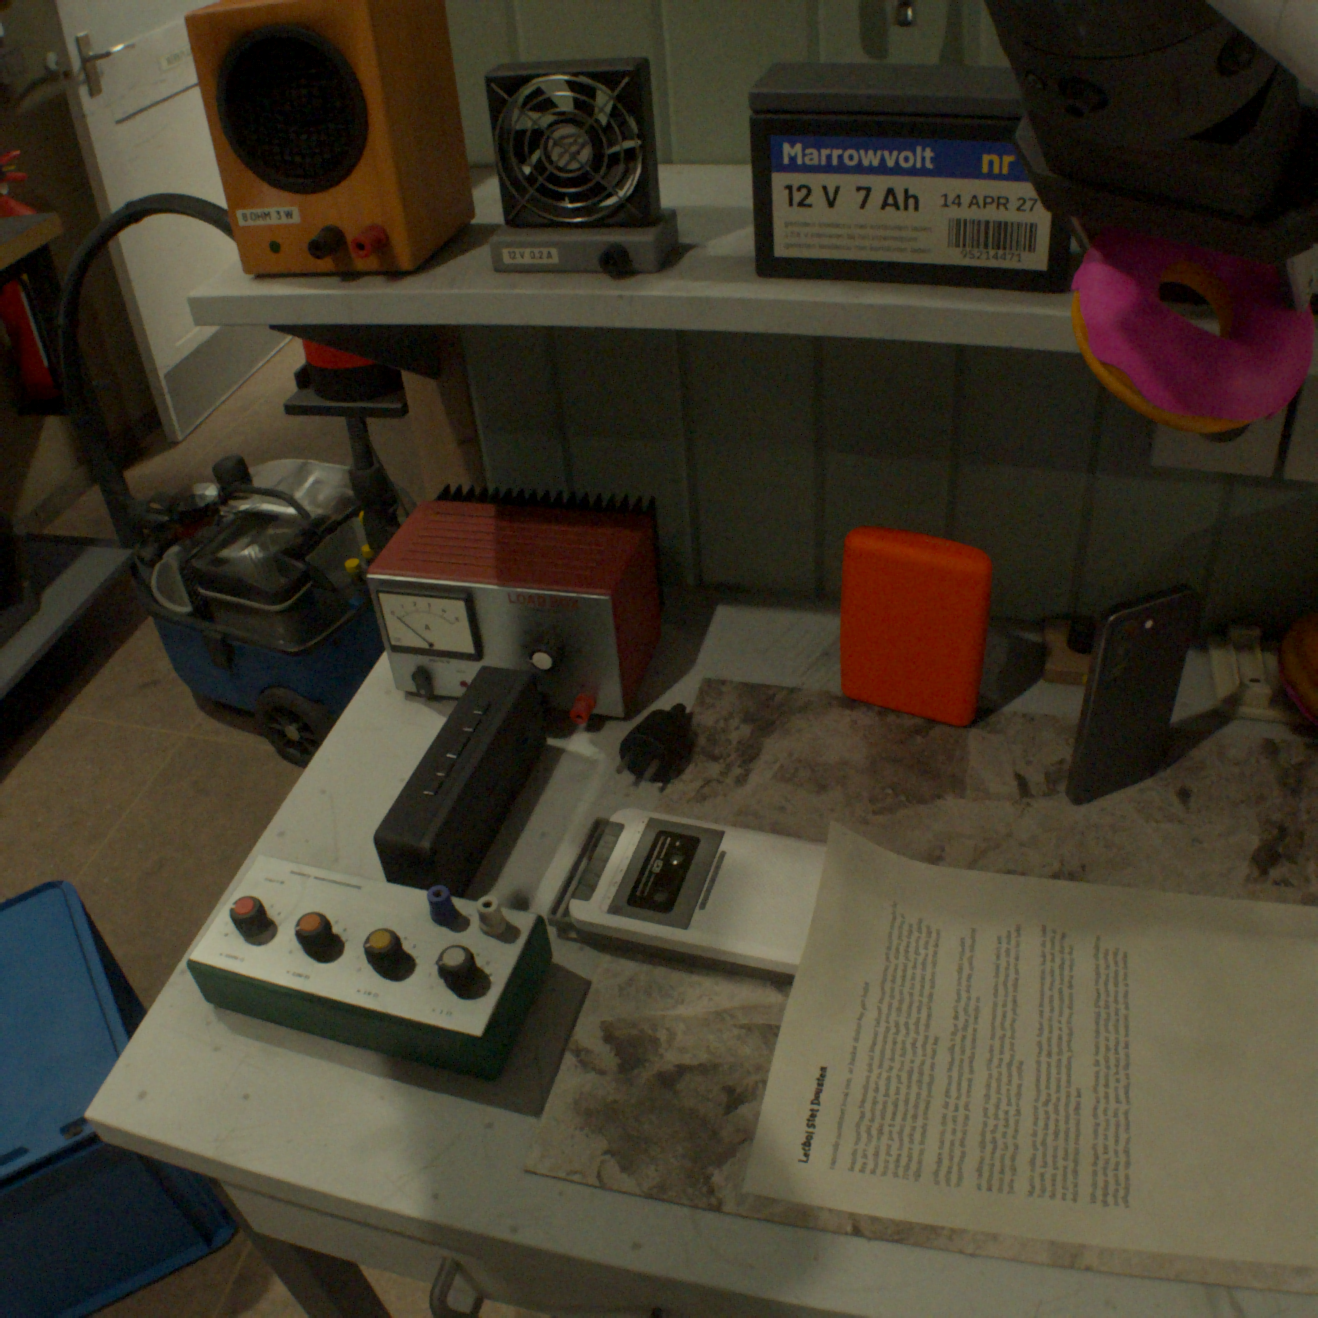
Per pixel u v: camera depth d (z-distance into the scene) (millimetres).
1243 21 224
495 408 914
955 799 757
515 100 580
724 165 743
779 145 532
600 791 791
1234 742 774
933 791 764
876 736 810
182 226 2980
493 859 750
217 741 2103
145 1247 1285
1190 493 804
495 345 879
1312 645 750
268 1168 585
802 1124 586
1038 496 839
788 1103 596
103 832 1935
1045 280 538
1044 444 813
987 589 735
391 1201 568
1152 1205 529
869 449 853
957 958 659
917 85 508
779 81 527
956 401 813
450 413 925
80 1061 1201
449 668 850
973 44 663
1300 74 221
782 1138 581
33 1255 1188
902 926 676
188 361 3065
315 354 930
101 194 2648
